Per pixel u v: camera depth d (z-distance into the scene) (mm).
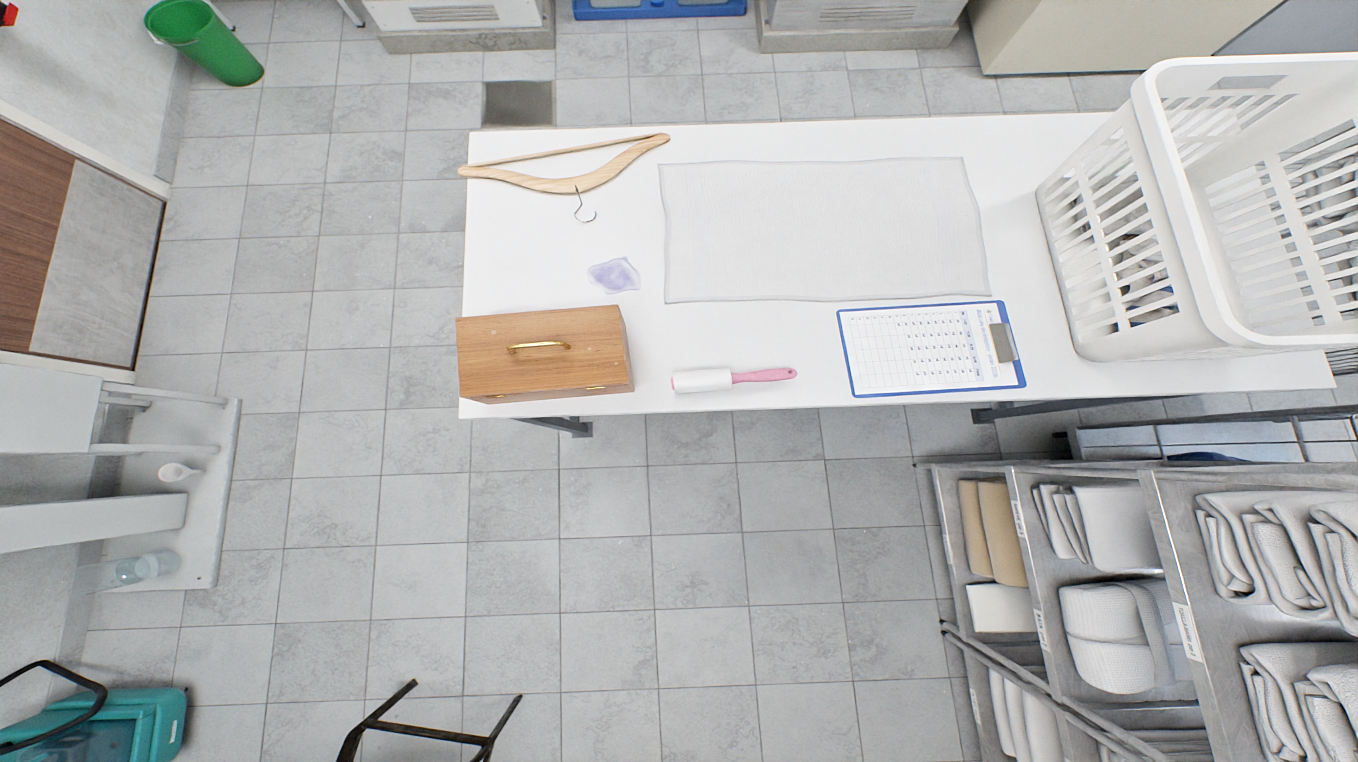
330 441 1737
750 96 2058
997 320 862
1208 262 599
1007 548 1321
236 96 2063
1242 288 880
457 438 1738
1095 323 794
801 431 1742
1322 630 790
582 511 1681
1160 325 678
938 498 1549
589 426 1742
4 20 1365
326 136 2018
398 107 2049
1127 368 847
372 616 1608
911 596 1618
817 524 1670
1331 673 679
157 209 1911
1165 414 1753
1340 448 1725
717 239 899
